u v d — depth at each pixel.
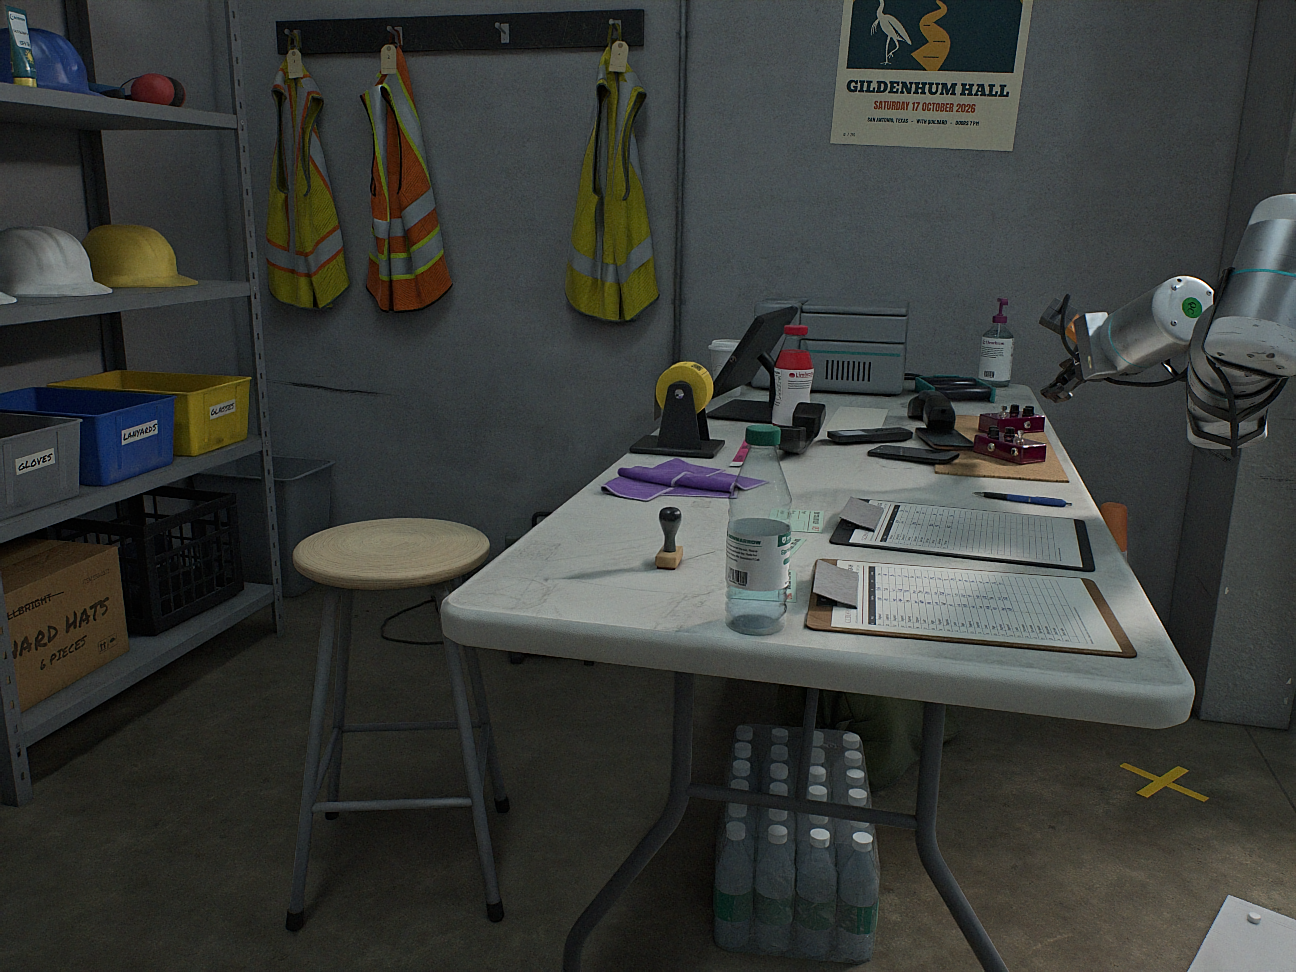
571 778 2.227
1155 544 2.835
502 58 2.967
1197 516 2.670
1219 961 1.689
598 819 2.080
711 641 1.067
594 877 1.900
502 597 1.170
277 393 3.402
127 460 2.342
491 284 3.132
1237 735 2.450
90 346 2.802
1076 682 0.985
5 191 2.509
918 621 1.107
